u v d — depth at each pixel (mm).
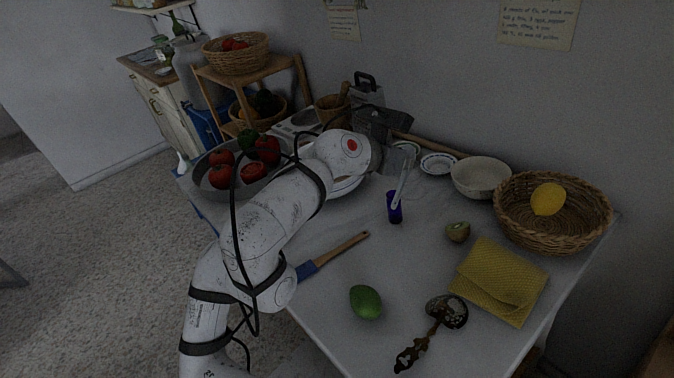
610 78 645
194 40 1693
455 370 563
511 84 796
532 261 696
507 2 711
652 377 684
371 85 988
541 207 693
